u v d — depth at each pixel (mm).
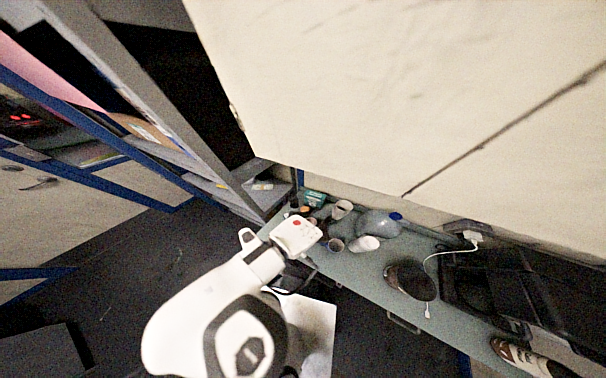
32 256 1043
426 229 682
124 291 1149
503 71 92
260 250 225
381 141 171
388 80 122
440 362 868
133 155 805
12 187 848
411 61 107
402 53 105
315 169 284
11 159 793
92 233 1252
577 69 81
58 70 521
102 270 1269
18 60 276
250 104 218
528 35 79
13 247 957
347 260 630
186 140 274
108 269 1275
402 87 121
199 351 139
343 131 183
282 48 138
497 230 509
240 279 192
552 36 76
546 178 128
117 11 155
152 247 1430
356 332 967
